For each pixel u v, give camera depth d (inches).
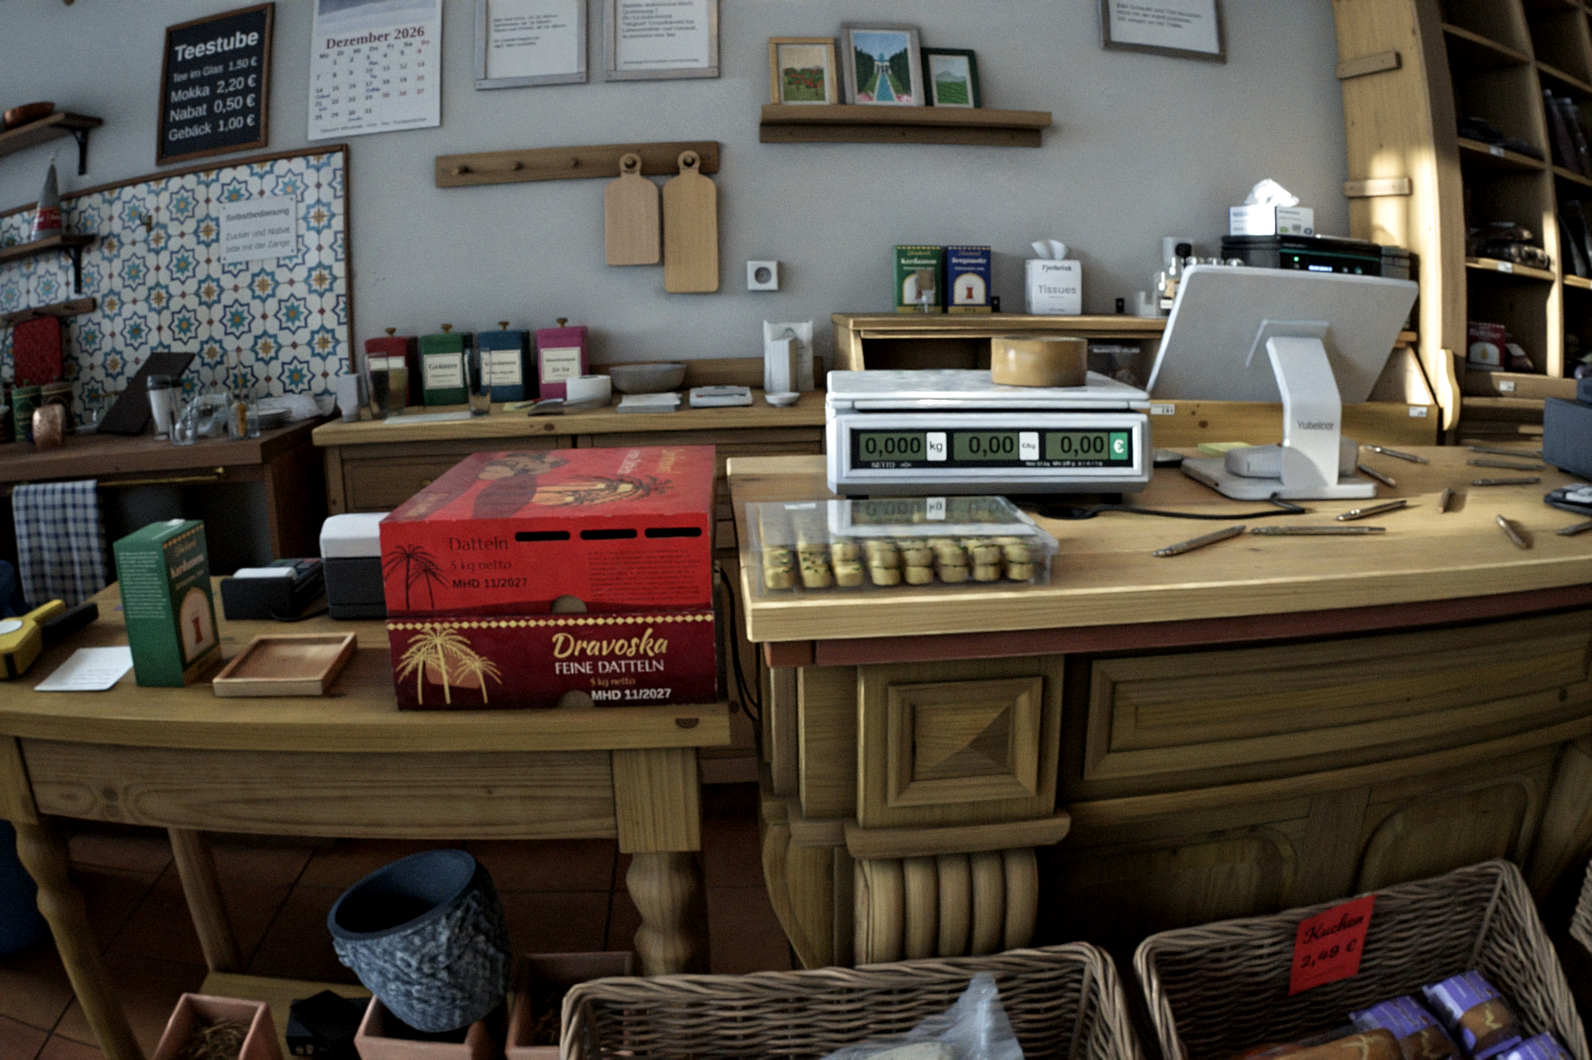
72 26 87.70
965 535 36.06
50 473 75.78
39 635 43.85
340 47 92.06
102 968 42.71
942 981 36.70
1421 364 92.64
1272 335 46.90
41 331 92.99
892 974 36.51
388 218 96.62
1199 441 87.94
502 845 90.44
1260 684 37.59
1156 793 38.13
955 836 36.62
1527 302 95.01
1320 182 102.08
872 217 100.10
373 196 96.02
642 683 39.55
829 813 37.47
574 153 95.99
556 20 93.60
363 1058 42.60
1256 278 44.41
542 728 38.51
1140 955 36.43
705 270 98.50
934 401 43.69
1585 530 39.14
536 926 78.26
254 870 83.46
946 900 37.28
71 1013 58.56
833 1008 36.37
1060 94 98.61
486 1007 44.60
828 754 36.97
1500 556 35.59
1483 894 38.32
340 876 83.83
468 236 97.66
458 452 85.45
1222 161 101.02
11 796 38.85
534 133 96.04
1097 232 101.83
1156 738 37.75
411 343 95.43
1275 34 98.27
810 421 86.03
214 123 92.47
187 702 39.22
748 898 82.57
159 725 37.44
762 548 37.96
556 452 52.43
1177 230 102.29
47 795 39.20
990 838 36.78
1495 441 90.92
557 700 39.46
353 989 59.10
